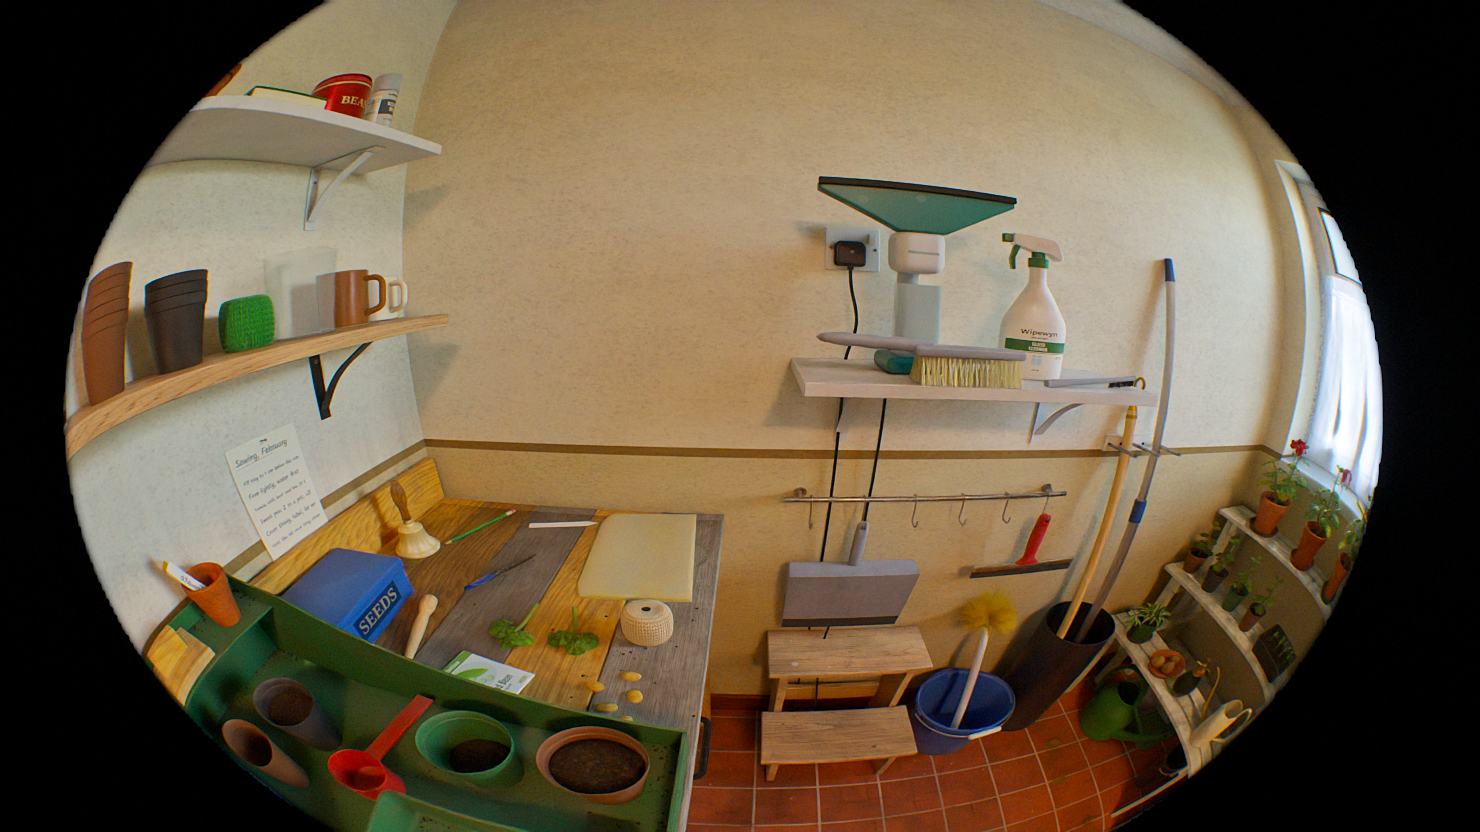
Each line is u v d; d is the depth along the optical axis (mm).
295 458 564
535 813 262
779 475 918
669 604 646
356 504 688
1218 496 901
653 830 258
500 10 567
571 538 822
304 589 473
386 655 362
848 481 917
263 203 413
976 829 586
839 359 818
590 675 491
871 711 963
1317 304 569
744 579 1014
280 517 518
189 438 359
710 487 934
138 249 203
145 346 269
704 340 833
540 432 910
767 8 579
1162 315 754
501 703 373
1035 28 521
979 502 924
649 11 588
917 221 610
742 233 764
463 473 954
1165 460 871
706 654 541
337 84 342
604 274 798
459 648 510
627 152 716
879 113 666
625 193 744
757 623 1065
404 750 308
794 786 879
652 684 483
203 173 263
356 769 245
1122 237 705
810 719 952
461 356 861
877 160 702
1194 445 852
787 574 936
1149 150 614
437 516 868
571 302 818
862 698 1161
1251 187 572
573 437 910
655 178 733
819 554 982
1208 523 933
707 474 924
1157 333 769
